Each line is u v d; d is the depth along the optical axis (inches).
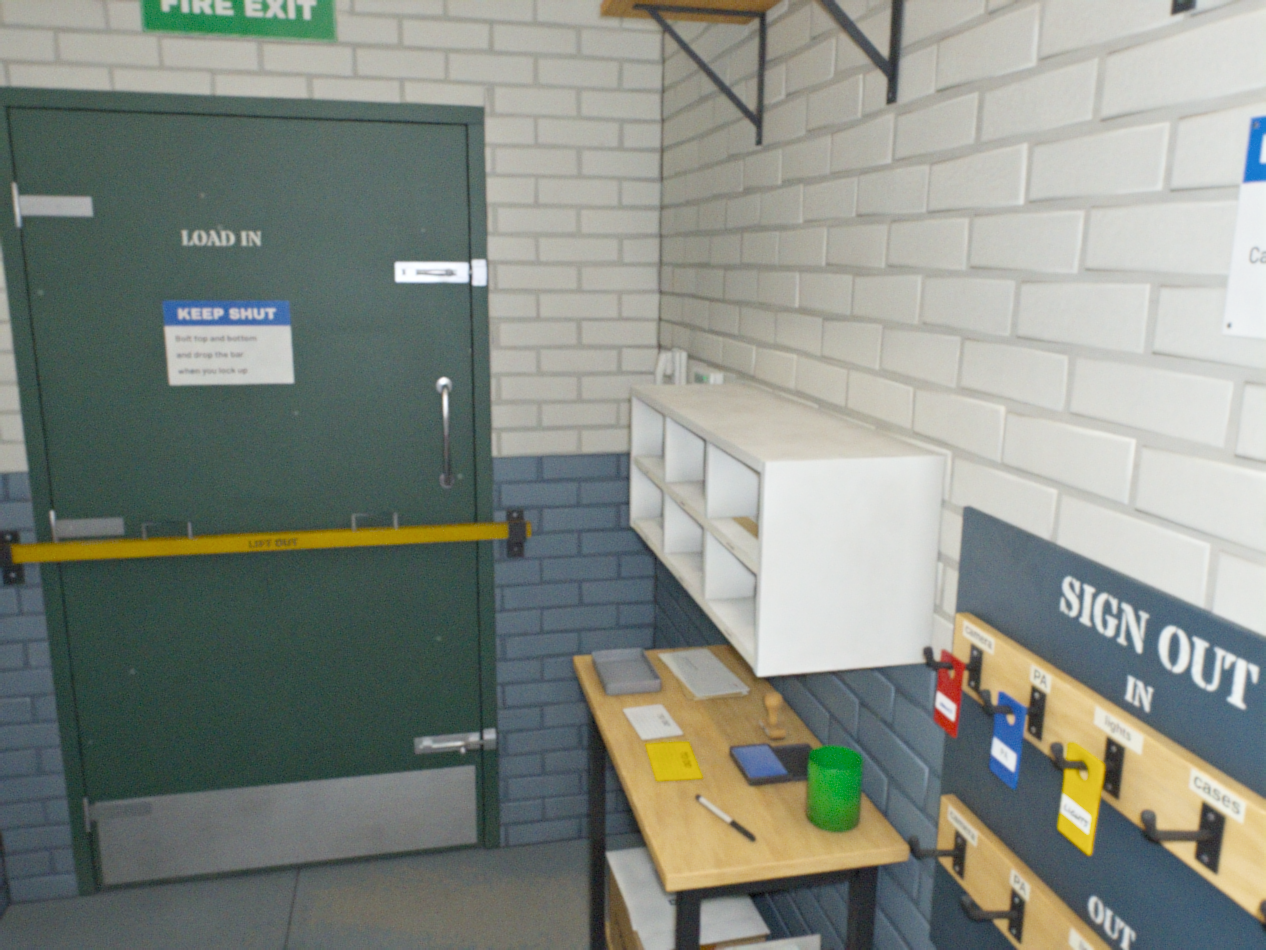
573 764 120.29
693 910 56.47
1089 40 40.71
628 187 107.71
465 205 104.41
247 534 105.30
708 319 93.72
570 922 107.11
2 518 100.93
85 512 102.51
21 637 103.64
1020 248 45.74
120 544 101.83
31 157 95.00
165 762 109.54
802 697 73.92
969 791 50.72
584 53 103.89
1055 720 42.46
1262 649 32.79
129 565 104.50
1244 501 33.92
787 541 51.74
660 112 106.88
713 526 60.17
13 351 98.06
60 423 100.29
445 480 107.59
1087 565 41.17
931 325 53.94
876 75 58.91
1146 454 38.34
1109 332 40.21
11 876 108.46
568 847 120.74
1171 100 36.44
